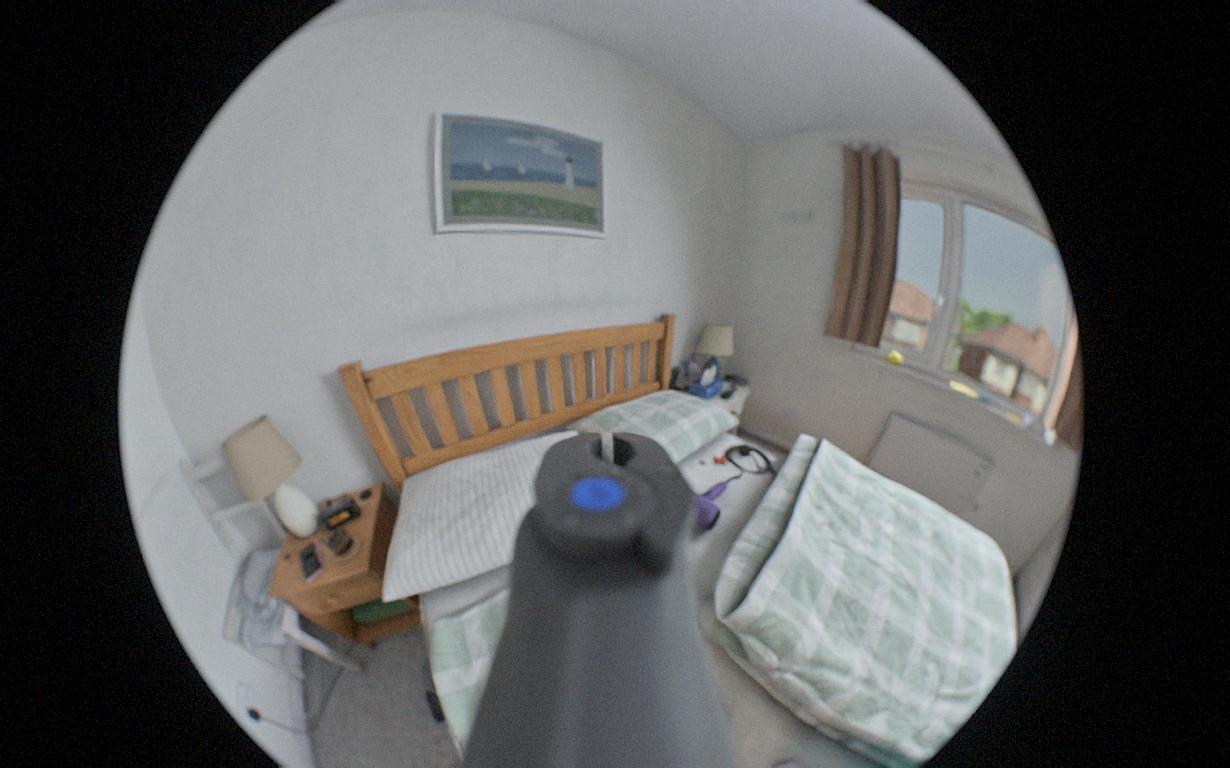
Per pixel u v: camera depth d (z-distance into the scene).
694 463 0.849
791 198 1.041
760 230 1.310
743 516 0.610
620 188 0.822
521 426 0.941
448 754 0.238
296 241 0.309
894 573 0.258
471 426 0.820
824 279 1.094
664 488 0.081
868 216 0.669
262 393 0.365
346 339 0.516
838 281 0.961
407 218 0.491
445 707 0.197
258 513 0.383
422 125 0.365
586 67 0.471
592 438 0.143
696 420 0.881
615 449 0.152
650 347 1.210
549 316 0.895
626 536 0.061
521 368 0.854
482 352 0.746
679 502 0.072
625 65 0.518
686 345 1.480
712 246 1.280
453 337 0.721
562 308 0.913
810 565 0.332
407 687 0.409
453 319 0.699
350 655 0.419
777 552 0.348
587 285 0.934
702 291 1.378
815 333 1.256
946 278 0.500
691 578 0.473
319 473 0.553
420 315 0.633
